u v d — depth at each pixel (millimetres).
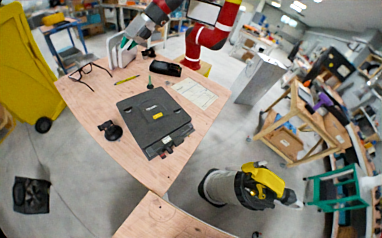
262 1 5522
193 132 424
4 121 486
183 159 354
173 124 359
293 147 1079
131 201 766
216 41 675
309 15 3912
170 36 2913
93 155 884
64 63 1051
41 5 1951
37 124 673
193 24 3805
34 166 578
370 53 1209
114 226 605
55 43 1800
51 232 339
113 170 870
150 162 323
